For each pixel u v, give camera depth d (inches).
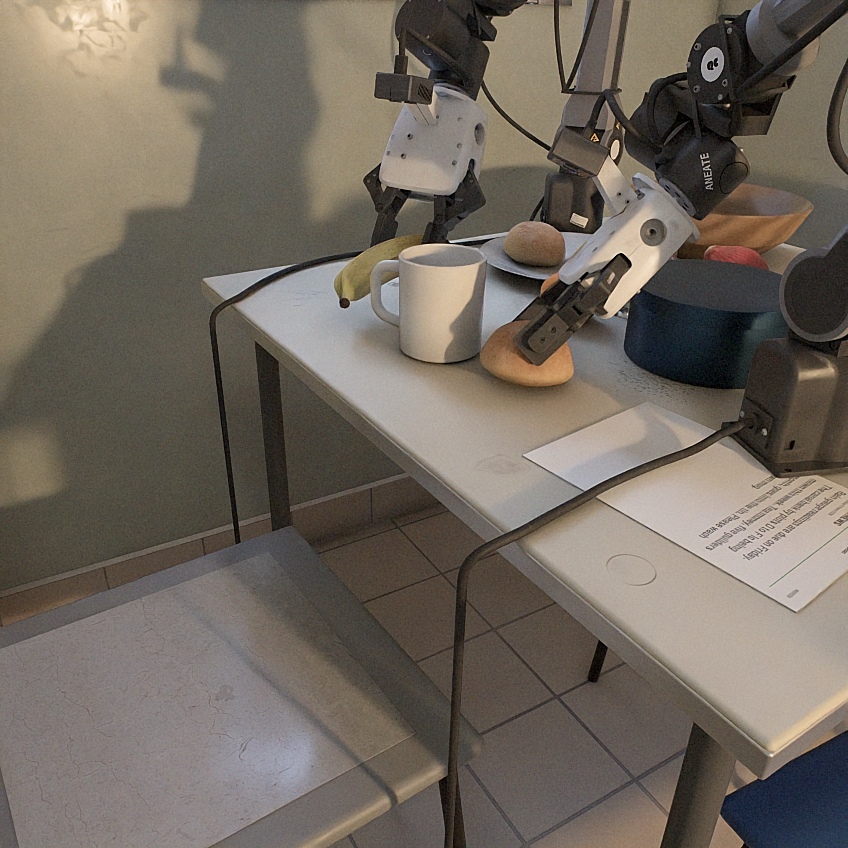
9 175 43.36
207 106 47.25
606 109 40.71
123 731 26.87
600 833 42.66
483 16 31.06
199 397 55.03
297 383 58.72
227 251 51.68
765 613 16.32
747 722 13.77
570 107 41.92
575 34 58.55
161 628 31.43
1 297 45.74
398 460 22.96
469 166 31.25
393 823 43.01
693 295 26.18
